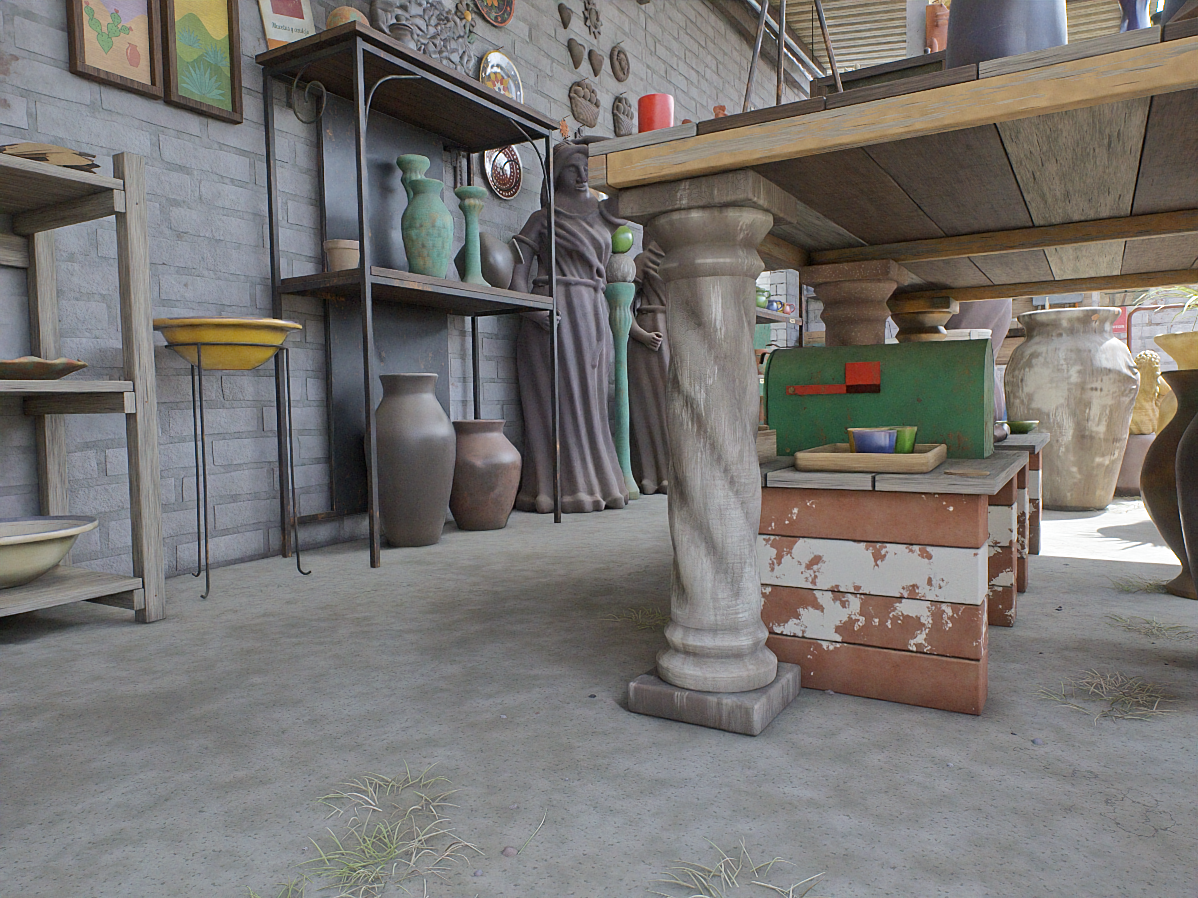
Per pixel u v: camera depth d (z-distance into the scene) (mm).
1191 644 1505
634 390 4125
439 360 3135
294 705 1285
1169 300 5968
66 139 2060
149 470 1804
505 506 3028
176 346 2037
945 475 1206
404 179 2858
